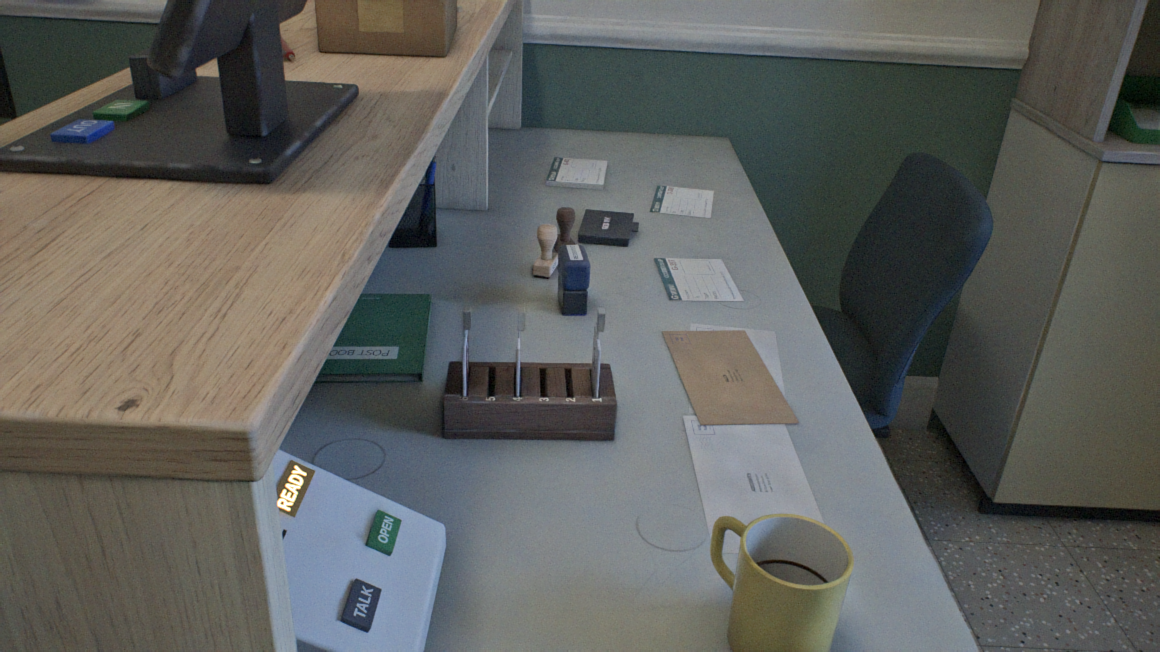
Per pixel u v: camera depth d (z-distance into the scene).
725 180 1.747
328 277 0.485
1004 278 1.982
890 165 2.055
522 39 1.925
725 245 1.448
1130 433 1.903
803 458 0.934
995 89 1.975
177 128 0.676
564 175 1.694
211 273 0.482
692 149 1.926
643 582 0.762
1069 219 1.734
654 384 1.052
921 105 1.992
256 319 0.439
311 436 0.926
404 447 0.917
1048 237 1.807
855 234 2.133
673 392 1.038
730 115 2.007
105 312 0.437
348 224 0.554
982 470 2.042
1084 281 1.744
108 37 1.944
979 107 1.993
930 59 1.939
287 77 0.892
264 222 0.550
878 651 0.707
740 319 1.214
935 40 1.921
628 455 0.924
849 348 1.758
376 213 0.575
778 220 2.119
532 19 1.910
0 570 0.401
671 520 0.836
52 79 1.986
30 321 0.426
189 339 0.418
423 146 0.723
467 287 1.261
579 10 1.908
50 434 0.362
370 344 1.078
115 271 0.479
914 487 2.145
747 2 1.898
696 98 1.990
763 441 0.956
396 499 0.843
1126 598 1.845
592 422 0.933
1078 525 2.048
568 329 1.164
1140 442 1.913
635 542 0.806
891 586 0.773
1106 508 2.056
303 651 0.620
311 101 0.766
